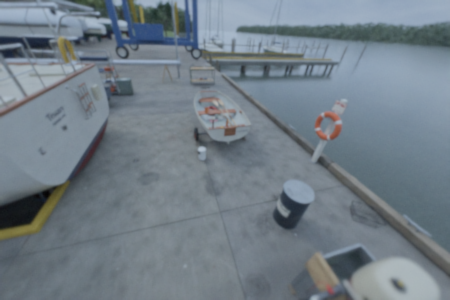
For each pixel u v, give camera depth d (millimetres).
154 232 2449
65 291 1869
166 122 5295
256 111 6359
